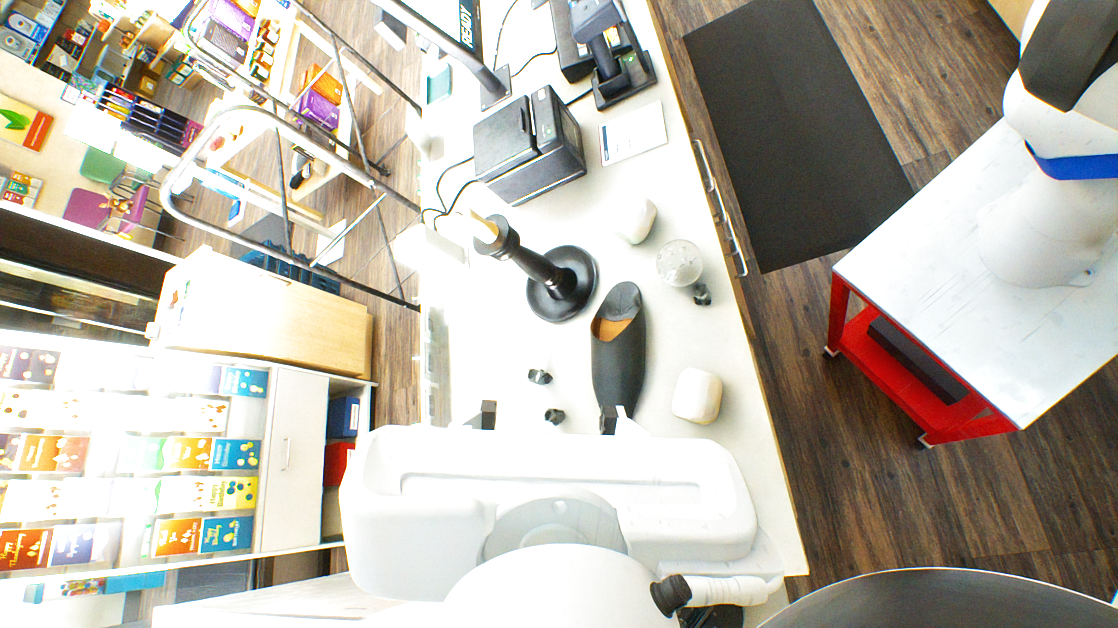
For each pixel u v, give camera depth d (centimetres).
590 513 19.1
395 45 93.6
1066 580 103.1
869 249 79.4
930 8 156.5
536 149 86.4
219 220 424.9
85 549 138.7
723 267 75.4
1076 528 104.8
